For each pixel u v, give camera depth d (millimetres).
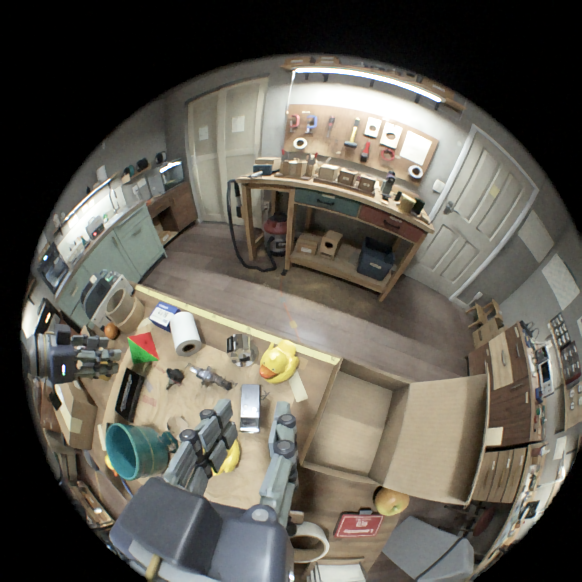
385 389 367
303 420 324
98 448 171
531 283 853
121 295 304
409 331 1530
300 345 391
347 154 921
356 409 342
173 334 305
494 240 939
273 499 66
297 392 346
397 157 796
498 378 935
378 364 1345
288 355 341
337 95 367
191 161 1047
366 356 1362
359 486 273
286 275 1622
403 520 782
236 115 581
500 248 944
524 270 884
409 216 836
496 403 870
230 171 1251
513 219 598
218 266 1594
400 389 337
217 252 1689
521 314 1053
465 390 207
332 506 250
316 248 1488
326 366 378
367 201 851
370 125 594
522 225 552
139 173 642
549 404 431
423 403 262
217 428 131
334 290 1614
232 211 1768
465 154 432
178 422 259
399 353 1413
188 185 1345
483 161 367
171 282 1451
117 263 919
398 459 234
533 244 573
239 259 1526
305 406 337
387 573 448
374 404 350
